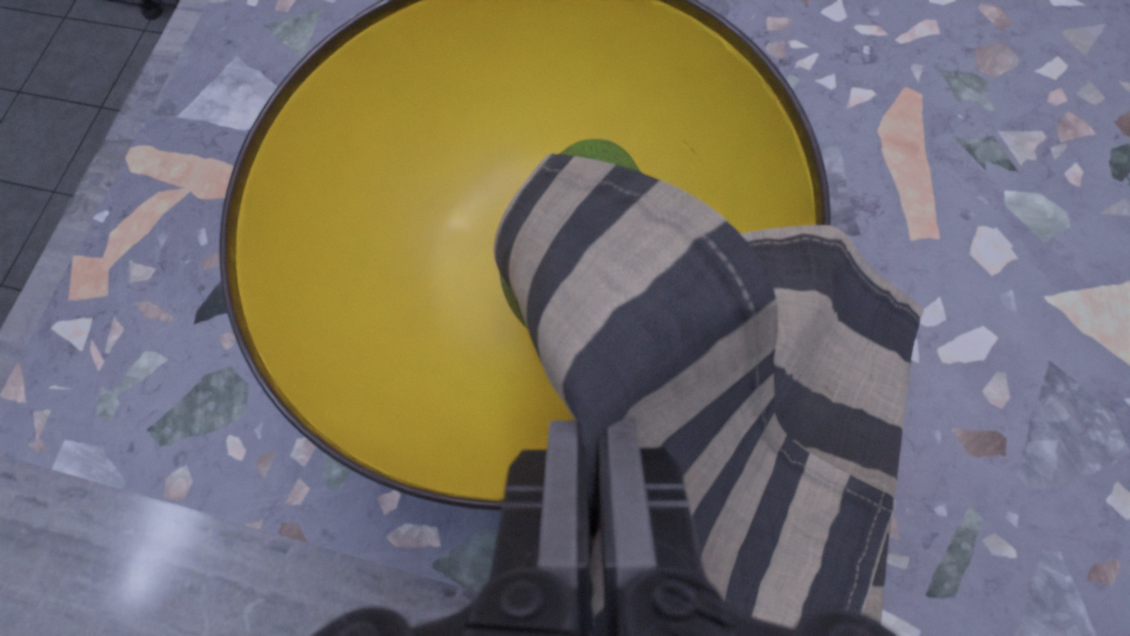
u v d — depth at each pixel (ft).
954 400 0.820
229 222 0.684
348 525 0.827
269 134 0.739
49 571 0.845
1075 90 0.956
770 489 0.683
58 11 4.456
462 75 0.874
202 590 0.821
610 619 0.277
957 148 0.940
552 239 0.480
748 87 0.736
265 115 0.727
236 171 0.701
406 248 0.894
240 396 0.898
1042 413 0.806
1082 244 0.876
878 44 1.012
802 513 0.717
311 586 0.813
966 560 0.758
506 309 0.886
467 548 0.806
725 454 0.543
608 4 0.793
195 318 0.944
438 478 0.637
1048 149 0.928
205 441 0.880
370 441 0.667
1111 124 0.933
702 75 0.784
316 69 0.763
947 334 0.849
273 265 0.741
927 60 0.994
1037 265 0.871
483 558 0.801
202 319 0.943
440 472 0.656
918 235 0.899
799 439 0.721
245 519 0.840
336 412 0.681
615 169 0.473
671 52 0.797
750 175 0.768
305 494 0.845
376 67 0.818
